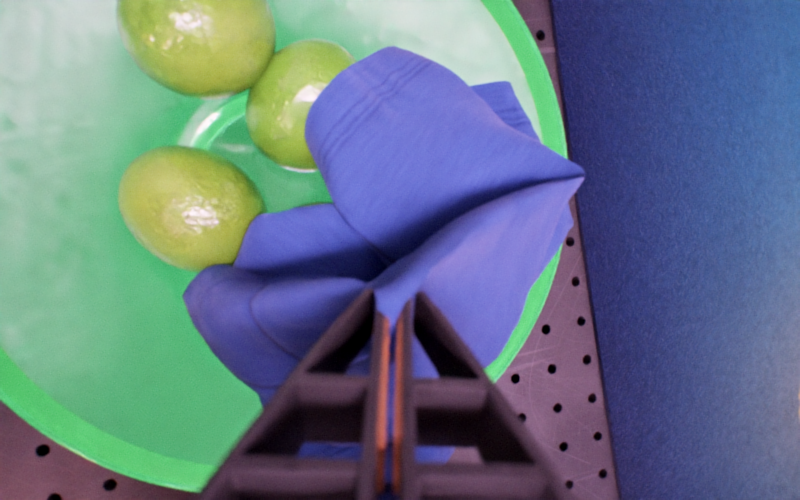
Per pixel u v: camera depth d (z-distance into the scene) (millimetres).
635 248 261
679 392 271
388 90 167
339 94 158
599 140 254
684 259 269
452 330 82
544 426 256
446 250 97
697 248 271
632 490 266
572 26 248
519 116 188
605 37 253
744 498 281
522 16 245
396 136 158
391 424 145
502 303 141
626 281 261
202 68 142
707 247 273
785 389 288
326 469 56
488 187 157
